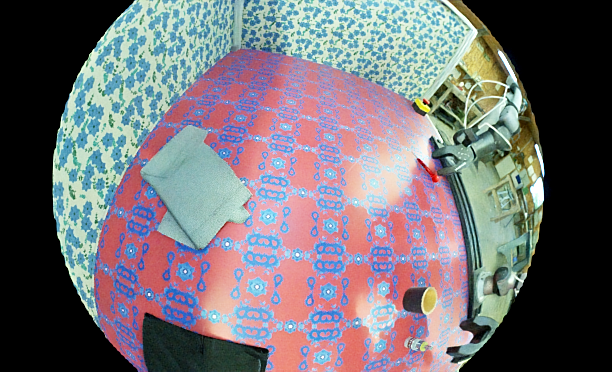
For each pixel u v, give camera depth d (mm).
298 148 362
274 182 307
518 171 2359
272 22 501
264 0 409
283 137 368
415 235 321
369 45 547
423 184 413
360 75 689
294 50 617
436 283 271
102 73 101
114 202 204
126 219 201
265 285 219
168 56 256
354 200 328
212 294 194
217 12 338
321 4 418
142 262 181
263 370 144
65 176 75
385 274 264
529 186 1791
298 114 422
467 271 302
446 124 2945
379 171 388
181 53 296
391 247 294
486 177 2494
